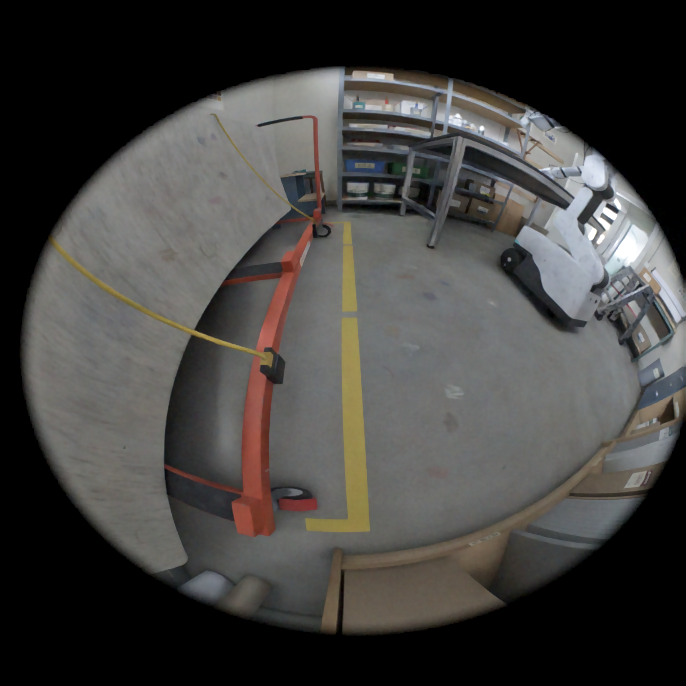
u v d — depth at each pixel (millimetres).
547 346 561
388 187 1109
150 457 150
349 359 508
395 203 1244
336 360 505
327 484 332
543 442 355
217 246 377
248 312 597
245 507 147
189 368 470
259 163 401
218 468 321
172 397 410
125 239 103
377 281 695
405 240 946
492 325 599
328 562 187
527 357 527
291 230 1032
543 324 632
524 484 287
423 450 380
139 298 181
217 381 455
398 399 451
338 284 678
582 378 473
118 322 141
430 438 396
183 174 130
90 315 80
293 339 538
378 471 353
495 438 384
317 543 229
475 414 425
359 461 366
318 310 602
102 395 99
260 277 463
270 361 283
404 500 309
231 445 363
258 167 411
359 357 512
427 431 406
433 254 864
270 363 283
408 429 410
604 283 320
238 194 382
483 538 164
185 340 309
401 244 907
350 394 455
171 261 239
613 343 640
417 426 413
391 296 649
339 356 512
